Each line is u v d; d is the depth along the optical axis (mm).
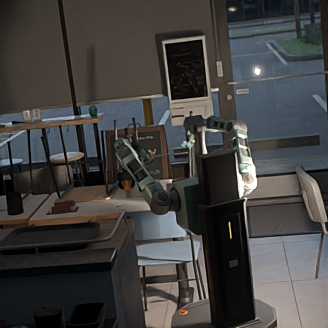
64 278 2394
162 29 6664
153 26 6669
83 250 2495
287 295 4664
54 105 6962
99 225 2805
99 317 2203
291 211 6446
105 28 6736
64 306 2416
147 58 6739
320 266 5084
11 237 2837
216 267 3609
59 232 2842
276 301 4594
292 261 5249
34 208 4684
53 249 2637
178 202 3687
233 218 3596
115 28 6722
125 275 2670
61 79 6896
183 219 3698
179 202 3690
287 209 6523
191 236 4116
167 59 6457
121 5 6669
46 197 4950
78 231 2822
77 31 6779
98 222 2965
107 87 6850
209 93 6472
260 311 3865
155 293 4983
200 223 3636
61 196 4785
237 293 3668
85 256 2428
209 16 6579
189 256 4270
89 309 2323
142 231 4140
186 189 3630
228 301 3656
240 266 3651
